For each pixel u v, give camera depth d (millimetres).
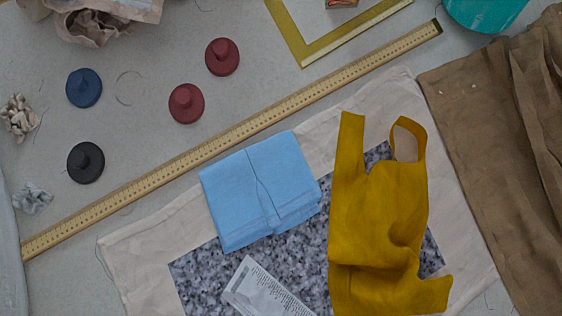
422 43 781
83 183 684
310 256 682
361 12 793
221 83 748
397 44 771
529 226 683
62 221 673
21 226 676
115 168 706
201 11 780
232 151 721
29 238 664
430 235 697
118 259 670
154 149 716
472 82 769
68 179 698
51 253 669
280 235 688
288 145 706
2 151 704
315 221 695
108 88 738
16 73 738
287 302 663
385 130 740
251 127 722
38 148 708
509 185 705
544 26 786
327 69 763
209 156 708
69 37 703
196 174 709
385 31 786
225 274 670
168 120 729
